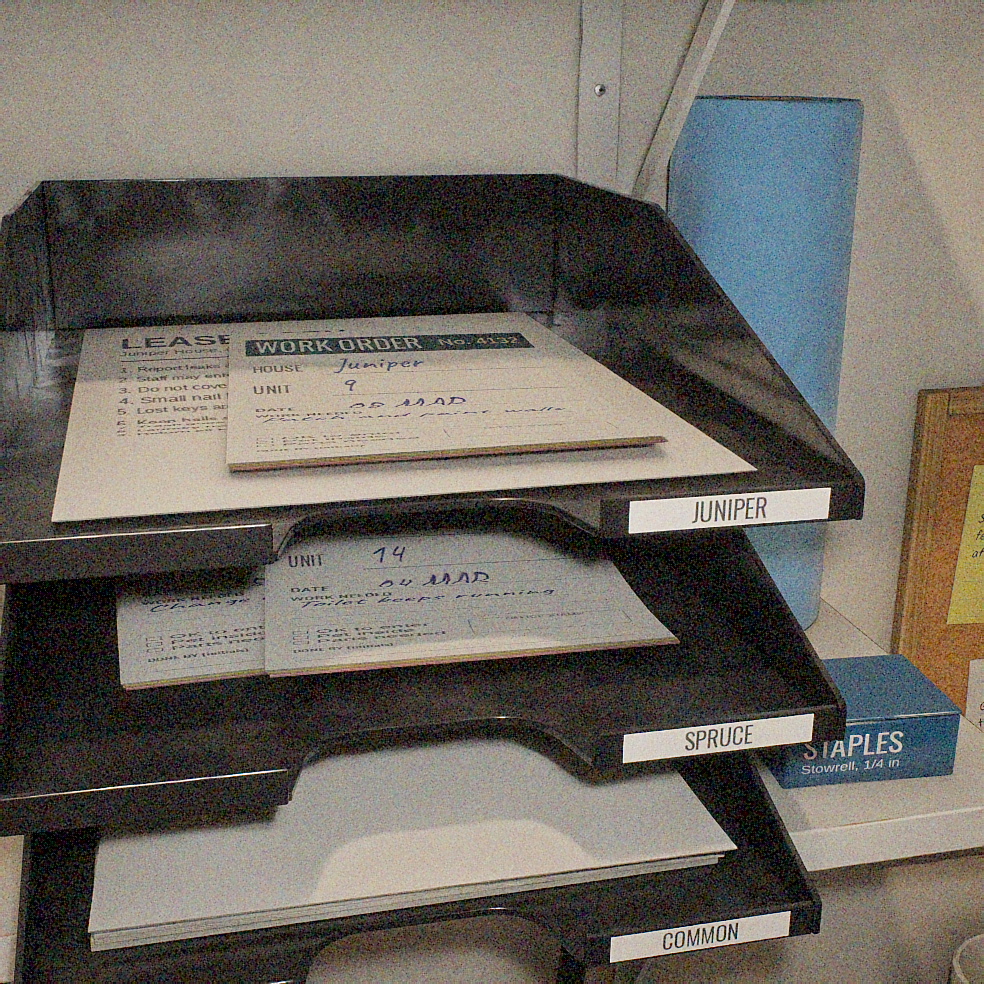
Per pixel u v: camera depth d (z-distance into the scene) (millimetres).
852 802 528
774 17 684
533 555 549
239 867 450
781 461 441
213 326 639
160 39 620
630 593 510
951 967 864
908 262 744
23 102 614
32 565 342
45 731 413
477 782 506
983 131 730
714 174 609
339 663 442
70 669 454
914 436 776
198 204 638
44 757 397
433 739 539
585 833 469
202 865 451
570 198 653
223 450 440
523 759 523
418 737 540
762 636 467
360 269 666
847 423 766
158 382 530
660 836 466
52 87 615
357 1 635
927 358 766
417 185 660
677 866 470
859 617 809
